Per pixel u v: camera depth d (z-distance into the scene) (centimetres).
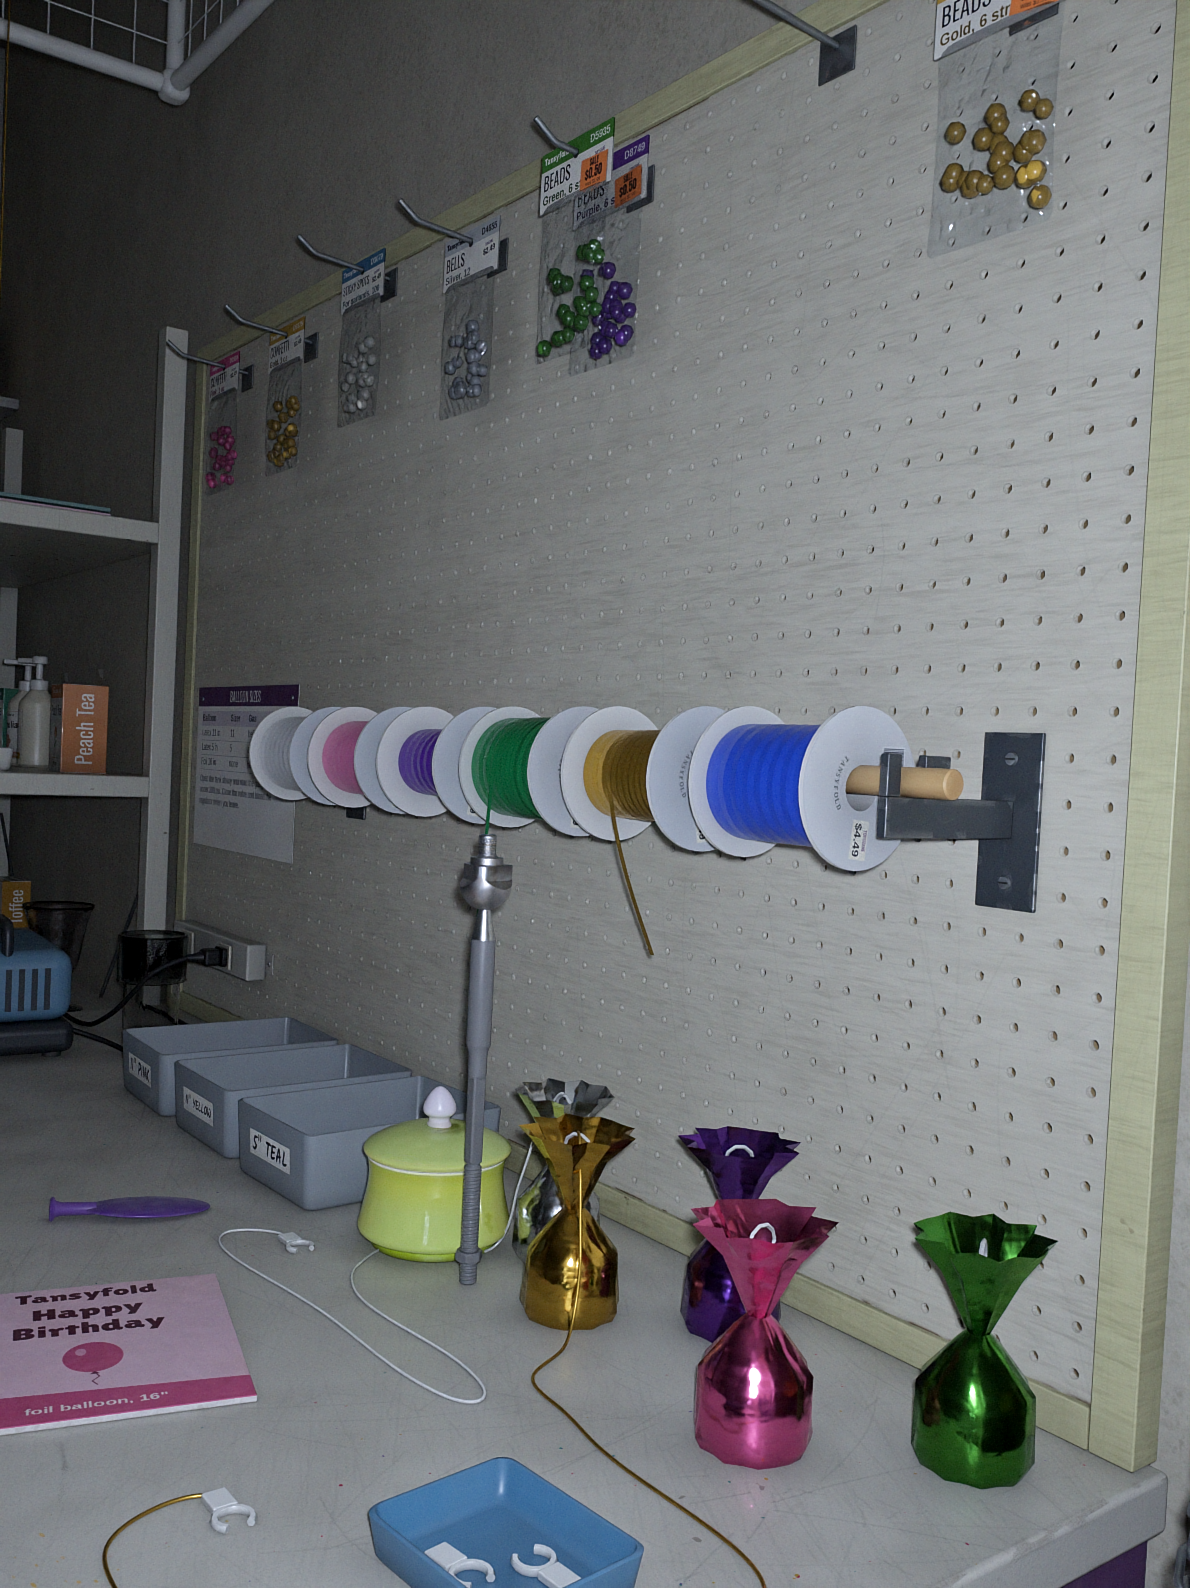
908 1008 83.6
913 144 84.3
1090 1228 73.2
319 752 120.6
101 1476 65.7
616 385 107.8
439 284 130.1
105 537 180.4
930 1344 81.0
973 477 80.2
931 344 82.9
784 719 92.3
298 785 123.8
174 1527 61.7
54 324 246.4
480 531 123.4
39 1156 114.6
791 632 91.9
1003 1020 77.9
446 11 137.2
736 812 78.4
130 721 209.4
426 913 129.8
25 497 179.3
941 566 82.0
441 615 128.6
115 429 217.8
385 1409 73.7
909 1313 82.8
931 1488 68.3
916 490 83.6
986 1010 78.8
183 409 184.5
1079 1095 73.9
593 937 108.8
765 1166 83.5
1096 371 73.9
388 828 136.1
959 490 81.0
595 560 109.5
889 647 85.1
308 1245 96.9
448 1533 61.6
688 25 107.2
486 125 130.7
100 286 225.4
